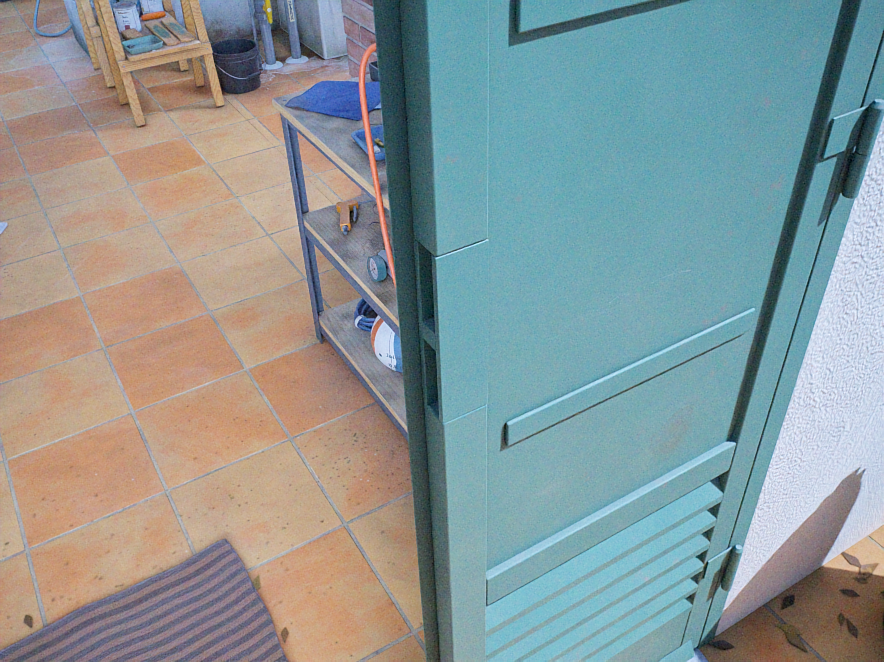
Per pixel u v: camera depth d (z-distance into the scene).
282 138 3.509
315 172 3.257
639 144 0.781
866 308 1.211
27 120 3.741
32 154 3.466
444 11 0.585
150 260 2.797
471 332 0.780
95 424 2.181
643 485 1.158
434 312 0.750
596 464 1.058
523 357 0.862
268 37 4.070
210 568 1.806
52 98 3.934
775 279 1.043
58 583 1.796
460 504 0.924
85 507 1.961
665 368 1.010
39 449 2.115
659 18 0.710
